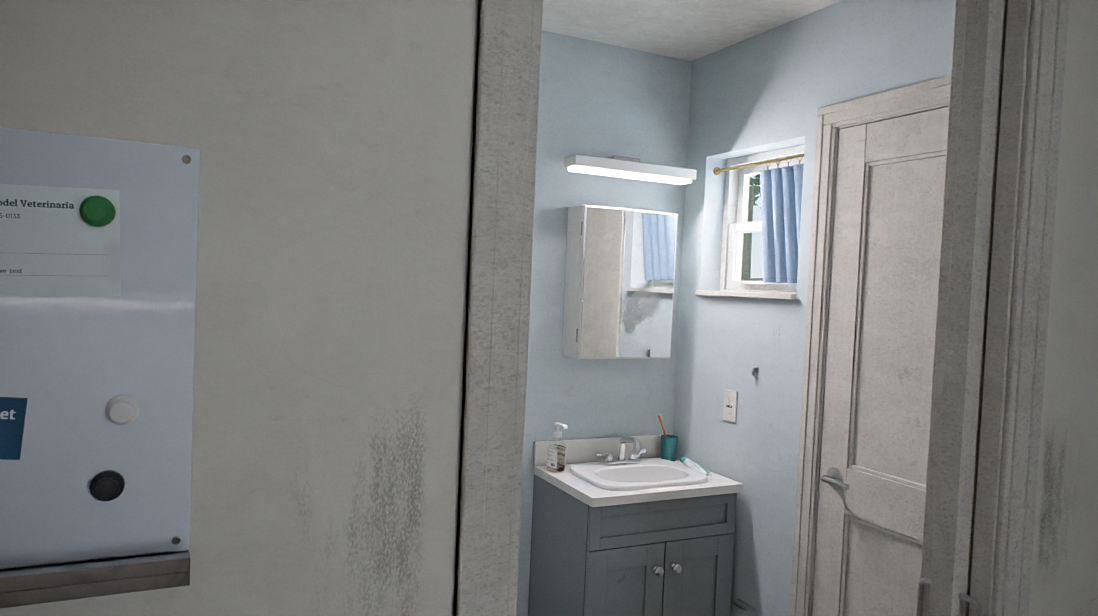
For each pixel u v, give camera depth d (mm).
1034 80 1171
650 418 3065
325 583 746
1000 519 1196
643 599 2568
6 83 614
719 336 2865
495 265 792
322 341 733
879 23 2239
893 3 2197
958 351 1225
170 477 674
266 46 698
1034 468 1207
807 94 2491
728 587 2717
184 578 635
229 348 697
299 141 715
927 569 1303
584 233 2742
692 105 3053
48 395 631
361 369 751
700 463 2950
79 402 640
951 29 2028
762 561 2627
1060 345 1251
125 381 655
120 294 649
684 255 3076
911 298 2131
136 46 653
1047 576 1267
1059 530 1276
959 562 1228
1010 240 1187
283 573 728
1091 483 1310
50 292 627
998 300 1202
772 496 2591
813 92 2467
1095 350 1295
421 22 760
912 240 2133
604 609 2493
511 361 805
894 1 2194
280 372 718
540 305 2825
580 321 2753
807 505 2428
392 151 753
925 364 2086
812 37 2477
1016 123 1183
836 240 2366
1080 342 1275
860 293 2283
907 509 2114
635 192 2981
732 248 2969
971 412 1222
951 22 2029
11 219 613
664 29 2705
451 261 786
